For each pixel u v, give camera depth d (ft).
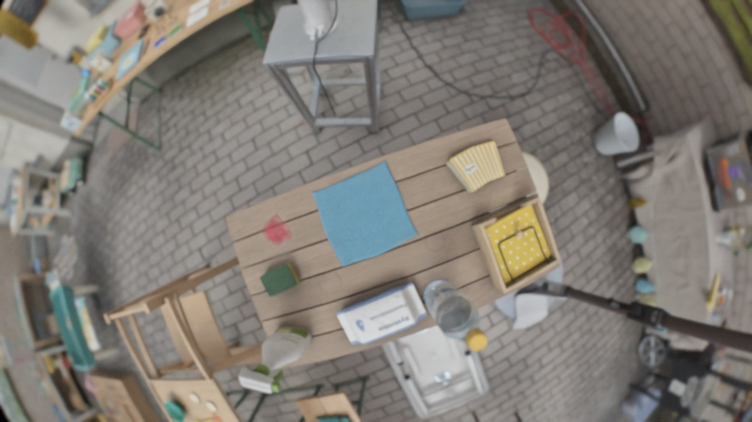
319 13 2.112
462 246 2.145
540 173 3.364
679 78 2.935
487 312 4.488
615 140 4.037
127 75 2.392
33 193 3.380
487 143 2.165
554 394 4.248
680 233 2.986
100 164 4.844
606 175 4.735
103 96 2.341
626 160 4.352
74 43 1.740
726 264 2.085
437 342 4.384
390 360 4.280
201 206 4.699
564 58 5.018
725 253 2.113
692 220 2.606
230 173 4.758
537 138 4.805
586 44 5.033
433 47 5.008
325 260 2.138
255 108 4.902
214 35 4.545
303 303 2.103
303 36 2.442
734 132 1.682
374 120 4.241
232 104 4.907
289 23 2.467
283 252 2.145
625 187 4.707
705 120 2.404
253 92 4.927
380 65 4.960
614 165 4.759
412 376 4.317
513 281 1.929
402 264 2.133
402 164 2.211
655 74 3.694
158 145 4.827
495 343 4.423
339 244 2.143
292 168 4.757
